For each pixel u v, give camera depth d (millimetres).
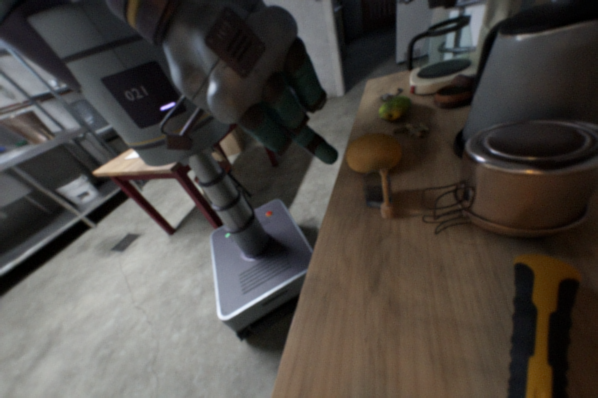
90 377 1365
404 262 365
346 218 468
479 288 314
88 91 671
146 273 1851
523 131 325
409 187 482
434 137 586
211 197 1034
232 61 197
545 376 222
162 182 3113
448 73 741
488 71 414
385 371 278
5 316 1982
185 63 228
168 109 703
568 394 238
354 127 758
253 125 235
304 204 1902
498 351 267
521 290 278
